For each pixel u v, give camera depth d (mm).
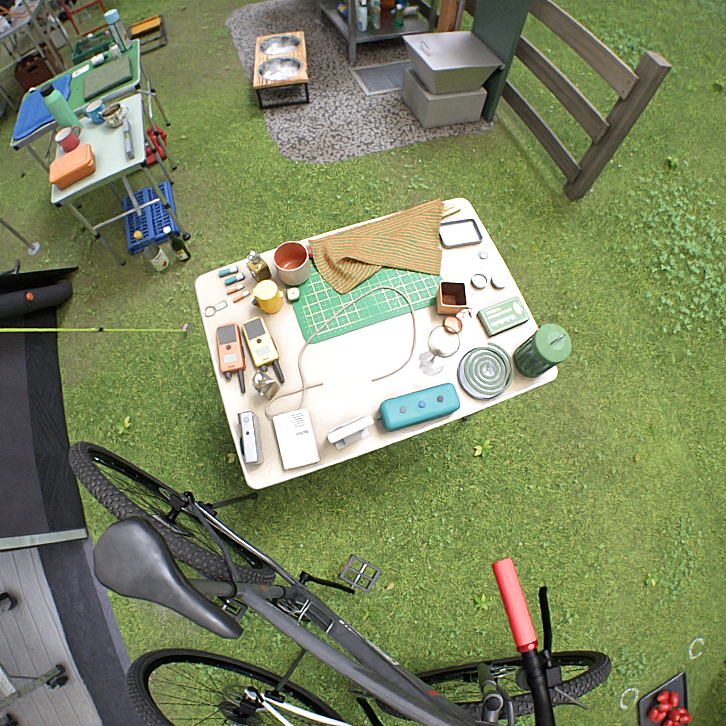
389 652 1338
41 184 1978
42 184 1977
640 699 1200
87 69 1409
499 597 1386
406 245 974
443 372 901
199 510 1155
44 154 2058
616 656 1281
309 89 2095
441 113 1893
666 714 1161
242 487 1513
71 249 1825
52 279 1736
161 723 696
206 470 1530
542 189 1869
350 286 946
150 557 556
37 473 1296
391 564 1432
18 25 1610
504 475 1513
